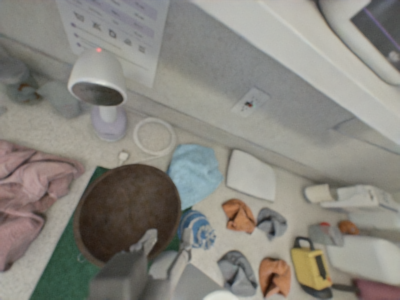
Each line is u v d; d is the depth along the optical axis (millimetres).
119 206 413
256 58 342
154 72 405
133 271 86
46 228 350
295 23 99
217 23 295
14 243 281
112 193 407
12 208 300
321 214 800
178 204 428
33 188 310
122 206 417
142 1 276
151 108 531
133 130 529
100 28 328
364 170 718
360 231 897
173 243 447
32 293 305
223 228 536
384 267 550
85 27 330
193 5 277
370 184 847
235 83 408
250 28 95
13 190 347
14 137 386
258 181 671
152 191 457
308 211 765
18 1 315
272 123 526
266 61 344
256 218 612
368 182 828
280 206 695
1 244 267
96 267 358
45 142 410
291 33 94
